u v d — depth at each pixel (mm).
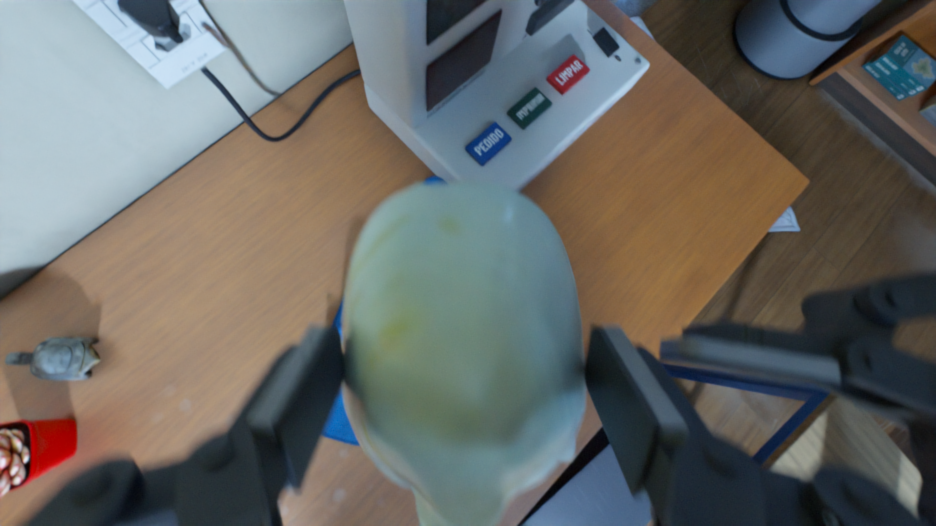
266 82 446
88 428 384
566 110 443
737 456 63
